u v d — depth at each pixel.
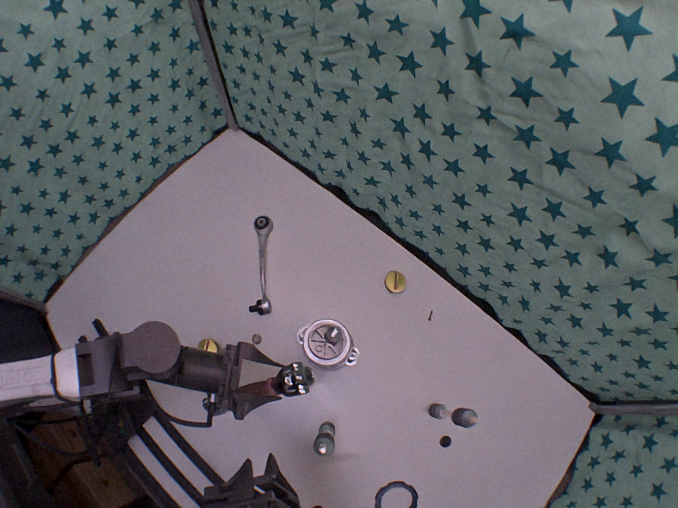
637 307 0.369
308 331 0.586
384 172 0.671
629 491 0.377
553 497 1.215
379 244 0.800
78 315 0.684
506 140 0.379
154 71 0.603
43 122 0.448
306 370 0.427
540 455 0.585
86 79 0.481
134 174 0.772
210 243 0.787
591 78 0.235
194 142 0.881
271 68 0.603
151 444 0.556
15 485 0.516
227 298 0.730
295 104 0.668
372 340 0.703
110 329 0.677
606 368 0.520
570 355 0.608
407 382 0.665
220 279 0.748
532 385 0.659
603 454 0.505
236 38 0.604
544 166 0.366
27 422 0.318
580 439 0.593
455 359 0.688
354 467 0.585
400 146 0.565
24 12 0.291
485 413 0.634
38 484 0.589
